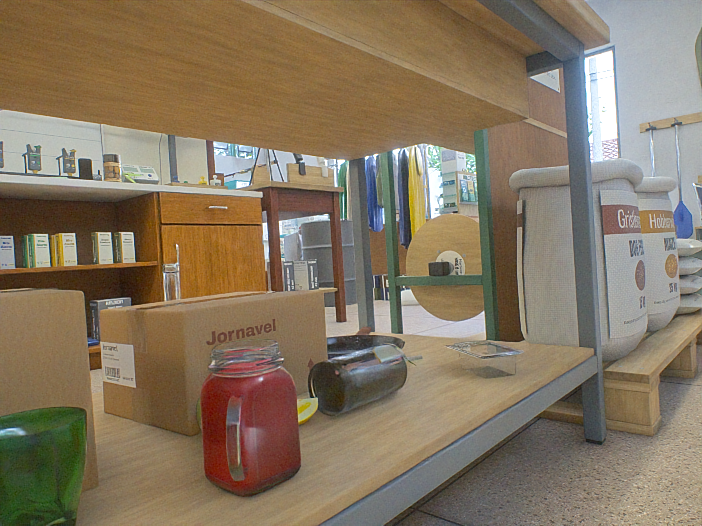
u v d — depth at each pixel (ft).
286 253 20.144
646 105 18.559
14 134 7.449
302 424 2.147
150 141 9.076
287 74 2.411
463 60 2.855
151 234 7.675
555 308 3.938
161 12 1.752
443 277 4.971
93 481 1.634
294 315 2.600
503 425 2.261
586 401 3.382
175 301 2.720
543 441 3.465
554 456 3.210
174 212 7.730
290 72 2.388
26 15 1.717
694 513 2.453
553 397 2.721
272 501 1.476
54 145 7.846
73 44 1.956
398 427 2.037
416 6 2.514
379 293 14.960
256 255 8.865
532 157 5.476
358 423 2.116
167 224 7.931
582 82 3.327
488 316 4.667
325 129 3.490
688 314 5.897
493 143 4.777
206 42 2.011
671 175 18.137
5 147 7.357
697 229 16.908
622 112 19.100
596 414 3.343
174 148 9.087
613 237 3.757
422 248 5.432
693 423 3.626
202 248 8.068
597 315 3.364
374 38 2.248
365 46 2.198
